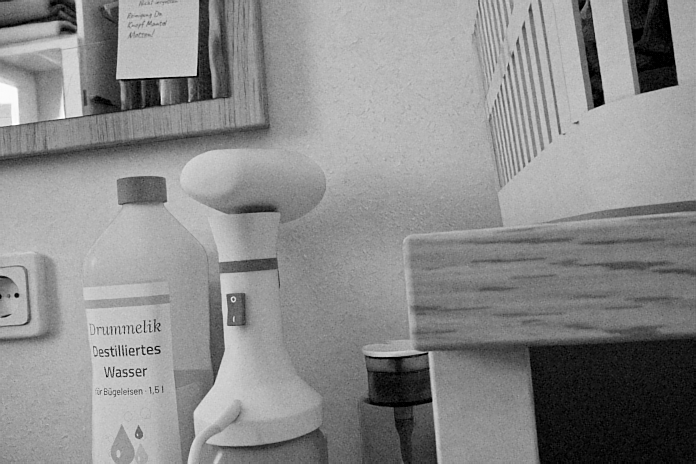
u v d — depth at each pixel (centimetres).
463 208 52.3
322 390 54.3
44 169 59.8
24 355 59.9
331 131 54.6
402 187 53.3
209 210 56.6
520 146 30.0
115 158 58.4
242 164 40.7
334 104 54.6
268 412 40.9
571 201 20.5
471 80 52.4
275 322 44.1
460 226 52.4
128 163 58.2
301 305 54.8
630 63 15.4
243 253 43.3
